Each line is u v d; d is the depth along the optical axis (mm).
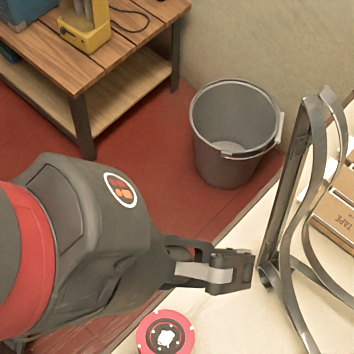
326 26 1382
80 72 1536
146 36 1602
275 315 840
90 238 264
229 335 825
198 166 1844
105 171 300
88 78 1526
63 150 1929
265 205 929
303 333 778
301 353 812
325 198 908
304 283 865
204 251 404
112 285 306
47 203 279
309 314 841
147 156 1923
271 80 1703
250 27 1600
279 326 832
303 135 572
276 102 1762
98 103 1876
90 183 275
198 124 1790
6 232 242
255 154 1649
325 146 540
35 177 286
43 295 266
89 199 269
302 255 887
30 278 255
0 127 1971
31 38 1596
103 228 269
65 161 280
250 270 401
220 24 1690
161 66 1955
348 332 827
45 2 1598
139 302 353
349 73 1438
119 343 818
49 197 278
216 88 1724
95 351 1607
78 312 299
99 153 1925
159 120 1993
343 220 889
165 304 847
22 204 268
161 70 1946
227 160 1654
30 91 1897
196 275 366
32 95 1889
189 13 1762
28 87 1906
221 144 1944
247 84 1715
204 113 1786
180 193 1858
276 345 818
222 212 1827
